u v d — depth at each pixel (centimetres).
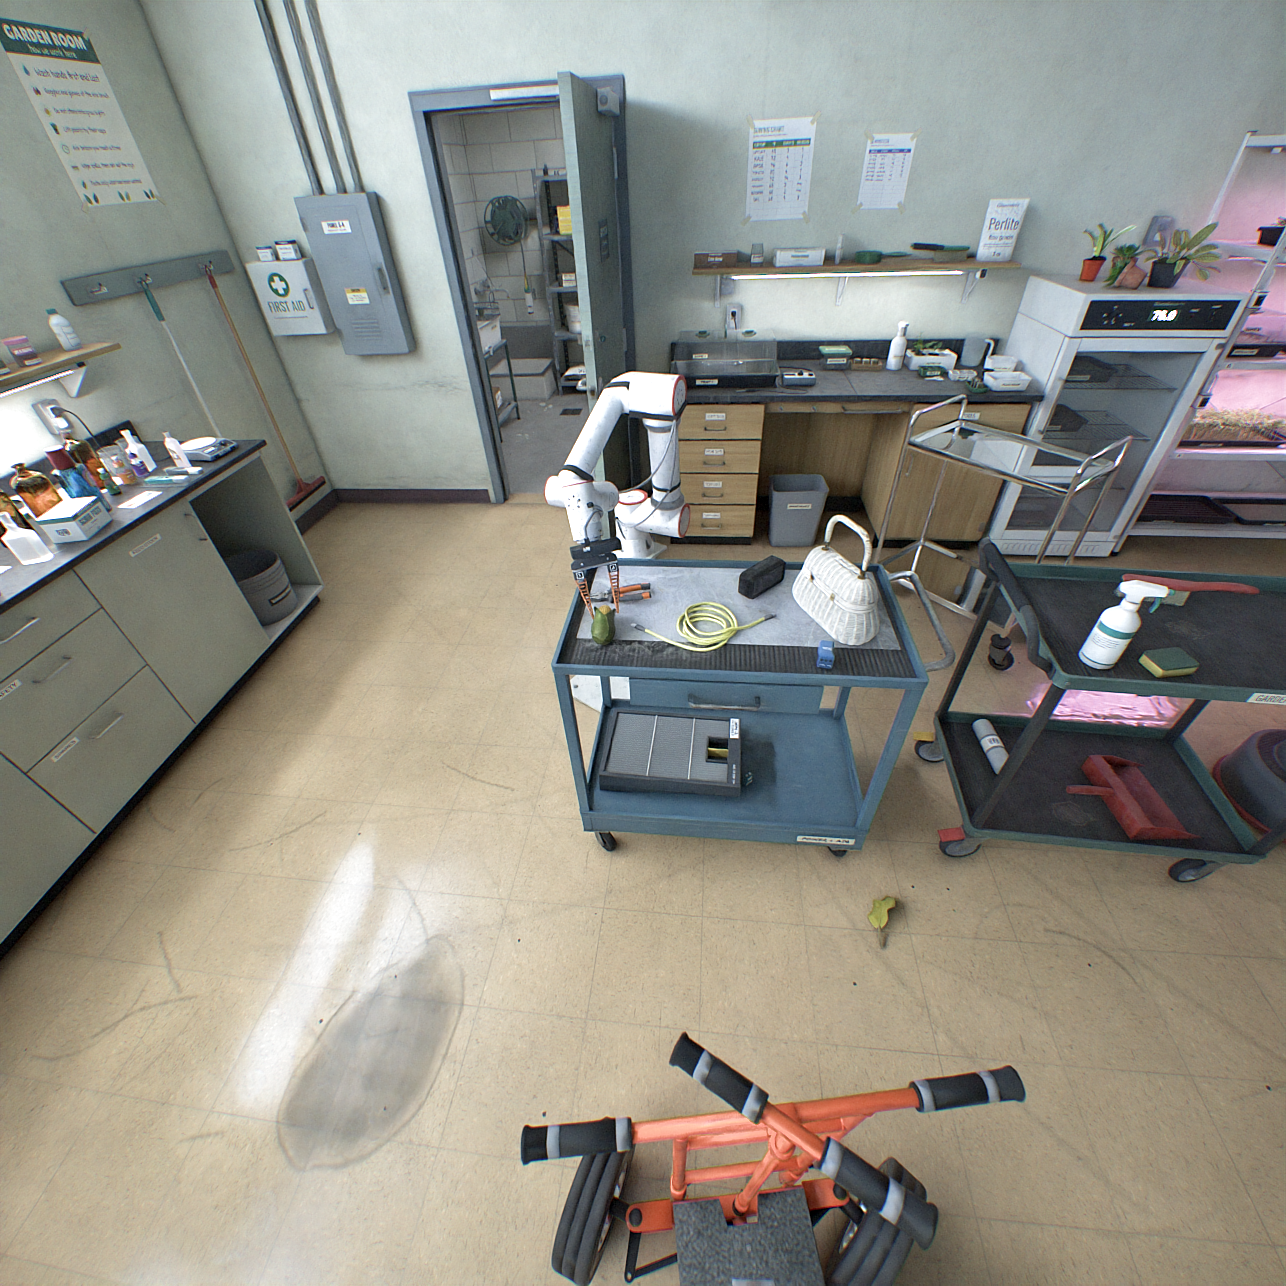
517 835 196.0
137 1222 123.2
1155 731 192.1
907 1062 141.5
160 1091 142.3
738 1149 130.1
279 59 254.8
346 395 357.9
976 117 245.7
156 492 213.1
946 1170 125.4
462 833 197.5
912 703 132.6
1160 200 256.0
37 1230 122.2
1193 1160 123.9
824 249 269.3
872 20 230.2
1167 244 265.9
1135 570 156.8
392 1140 133.7
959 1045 143.6
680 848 189.8
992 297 288.3
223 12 247.8
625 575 169.7
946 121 247.7
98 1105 140.2
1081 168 252.3
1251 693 121.4
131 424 255.1
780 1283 100.2
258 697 254.6
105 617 189.2
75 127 225.6
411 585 320.0
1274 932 159.9
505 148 492.8
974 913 169.0
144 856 194.8
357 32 248.5
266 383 336.8
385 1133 134.8
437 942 169.3
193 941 171.8
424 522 378.3
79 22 223.9
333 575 331.9
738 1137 75.2
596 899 177.6
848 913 170.8
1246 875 173.1
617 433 309.9
